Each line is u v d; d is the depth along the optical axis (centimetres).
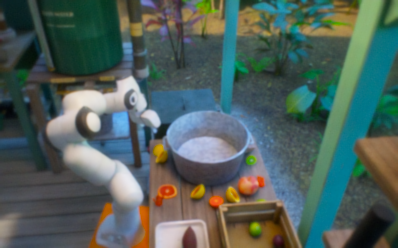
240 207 142.8
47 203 237.1
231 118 181.0
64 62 218.5
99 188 248.5
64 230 219.6
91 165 122.0
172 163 180.0
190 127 185.9
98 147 285.0
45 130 121.4
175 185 167.5
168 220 150.8
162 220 150.8
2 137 248.3
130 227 150.8
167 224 146.7
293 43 403.5
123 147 285.2
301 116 350.3
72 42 210.1
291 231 133.2
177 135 180.5
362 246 42.0
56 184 251.4
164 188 165.3
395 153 57.4
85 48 214.2
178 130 180.4
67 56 215.6
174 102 212.1
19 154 277.4
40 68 234.1
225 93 318.2
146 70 235.9
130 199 131.9
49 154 249.2
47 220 225.8
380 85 97.2
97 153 125.5
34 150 251.2
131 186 134.5
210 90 223.9
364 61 92.1
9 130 253.7
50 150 247.2
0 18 234.9
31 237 215.3
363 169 277.9
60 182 253.0
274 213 146.4
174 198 160.9
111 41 224.0
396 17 81.3
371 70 93.9
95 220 226.0
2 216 228.0
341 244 73.2
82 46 212.9
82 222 224.7
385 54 91.4
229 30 282.8
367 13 88.8
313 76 340.5
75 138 118.8
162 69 433.8
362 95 98.5
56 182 253.0
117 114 270.5
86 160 120.3
